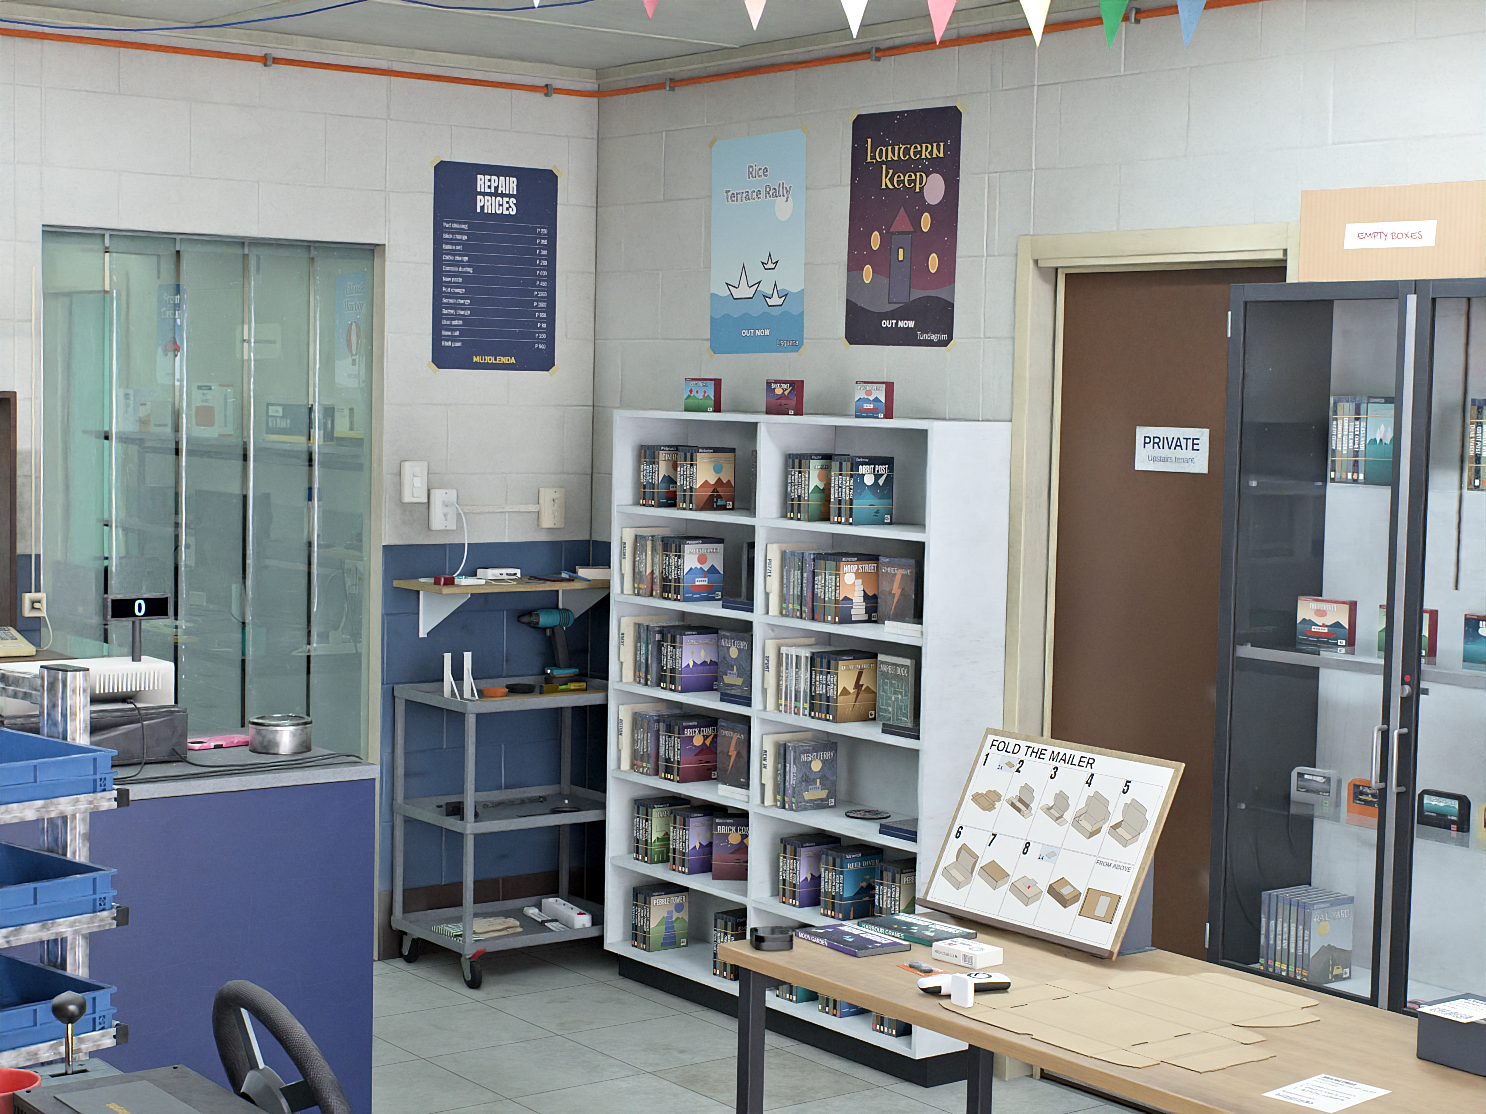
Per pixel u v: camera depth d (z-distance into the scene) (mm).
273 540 8625
